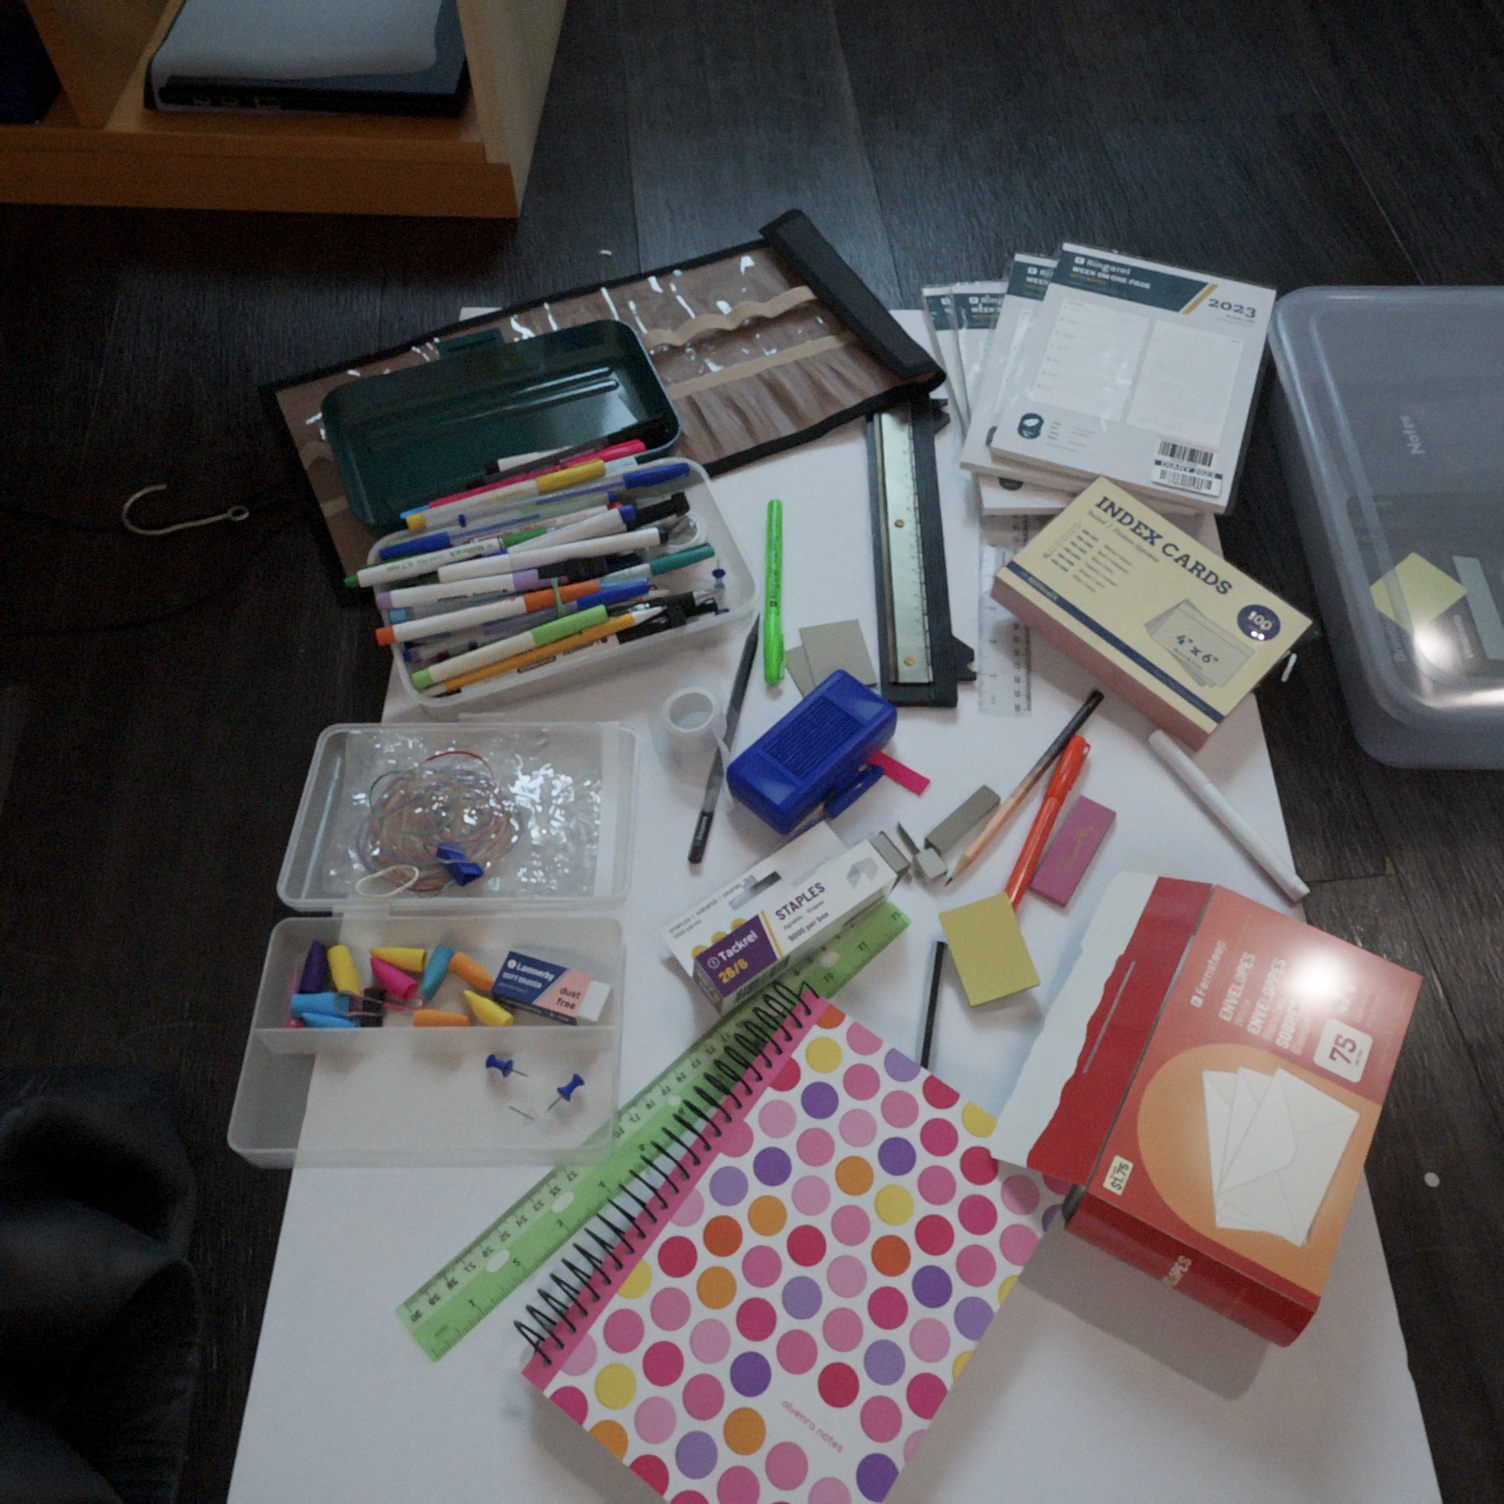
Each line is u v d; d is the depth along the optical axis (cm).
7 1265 53.6
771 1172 62.0
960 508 87.7
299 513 87.9
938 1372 58.0
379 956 69.4
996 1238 60.7
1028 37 118.0
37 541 87.2
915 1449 58.4
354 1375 60.0
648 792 76.2
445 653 79.8
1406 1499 57.3
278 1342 60.8
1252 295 93.8
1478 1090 67.3
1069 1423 58.9
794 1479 56.0
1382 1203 64.4
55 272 101.5
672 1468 56.2
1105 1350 60.5
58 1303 54.3
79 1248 55.4
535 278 101.0
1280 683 80.8
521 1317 61.3
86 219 104.9
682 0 121.4
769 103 112.9
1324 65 115.4
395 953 69.4
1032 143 109.8
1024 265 96.6
